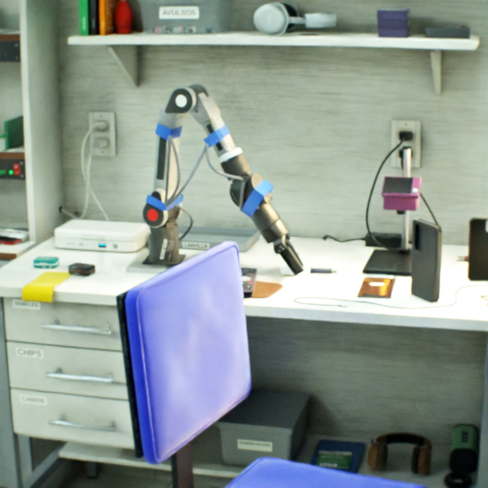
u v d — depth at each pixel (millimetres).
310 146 2882
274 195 2938
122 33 2781
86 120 3021
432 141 2799
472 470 2772
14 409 2646
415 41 2531
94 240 2808
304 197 2919
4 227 3083
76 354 2564
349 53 2798
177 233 2704
